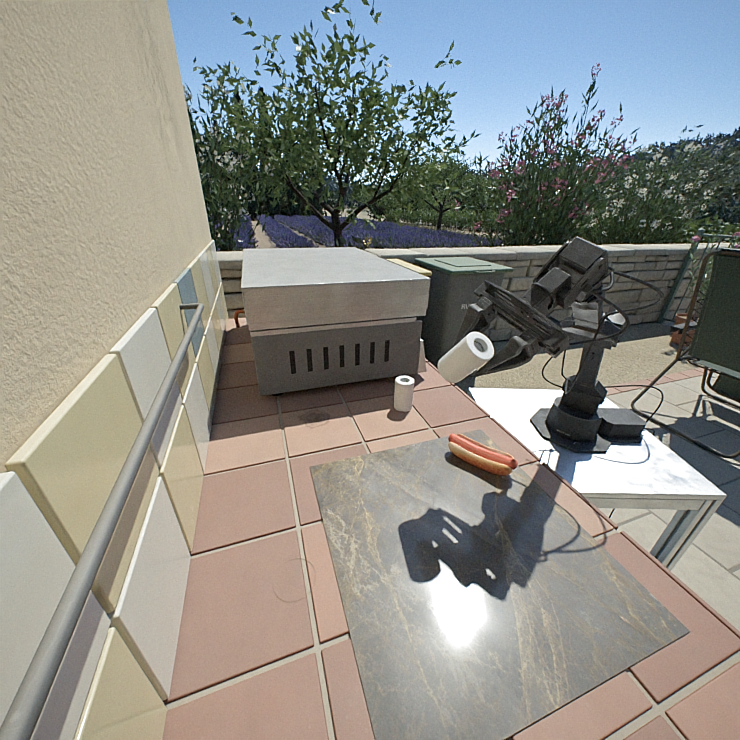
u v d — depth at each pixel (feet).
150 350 1.266
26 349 0.662
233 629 1.196
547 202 18.665
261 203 126.538
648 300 13.465
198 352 2.201
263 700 1.027
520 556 1.468
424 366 2.924
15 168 0.702
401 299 2.553
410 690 1.052
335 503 1.706
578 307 1.818
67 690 0.599
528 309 1.424
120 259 1.189
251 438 2.170
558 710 1.023
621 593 1.335
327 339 2.495
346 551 1.470
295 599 1.292
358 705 1.022
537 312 1.374
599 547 1.516
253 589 1.322
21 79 0.762
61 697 0.582
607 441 2.966
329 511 1.660
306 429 2.269
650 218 20.735
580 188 16.779
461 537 1.546
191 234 2.688
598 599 1.313
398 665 1.109
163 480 1.240
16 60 0.754
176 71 3.062
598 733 0.980
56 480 0.645
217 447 2.083
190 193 2.911
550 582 1.368
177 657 1.119
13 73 0.737
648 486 2.527
